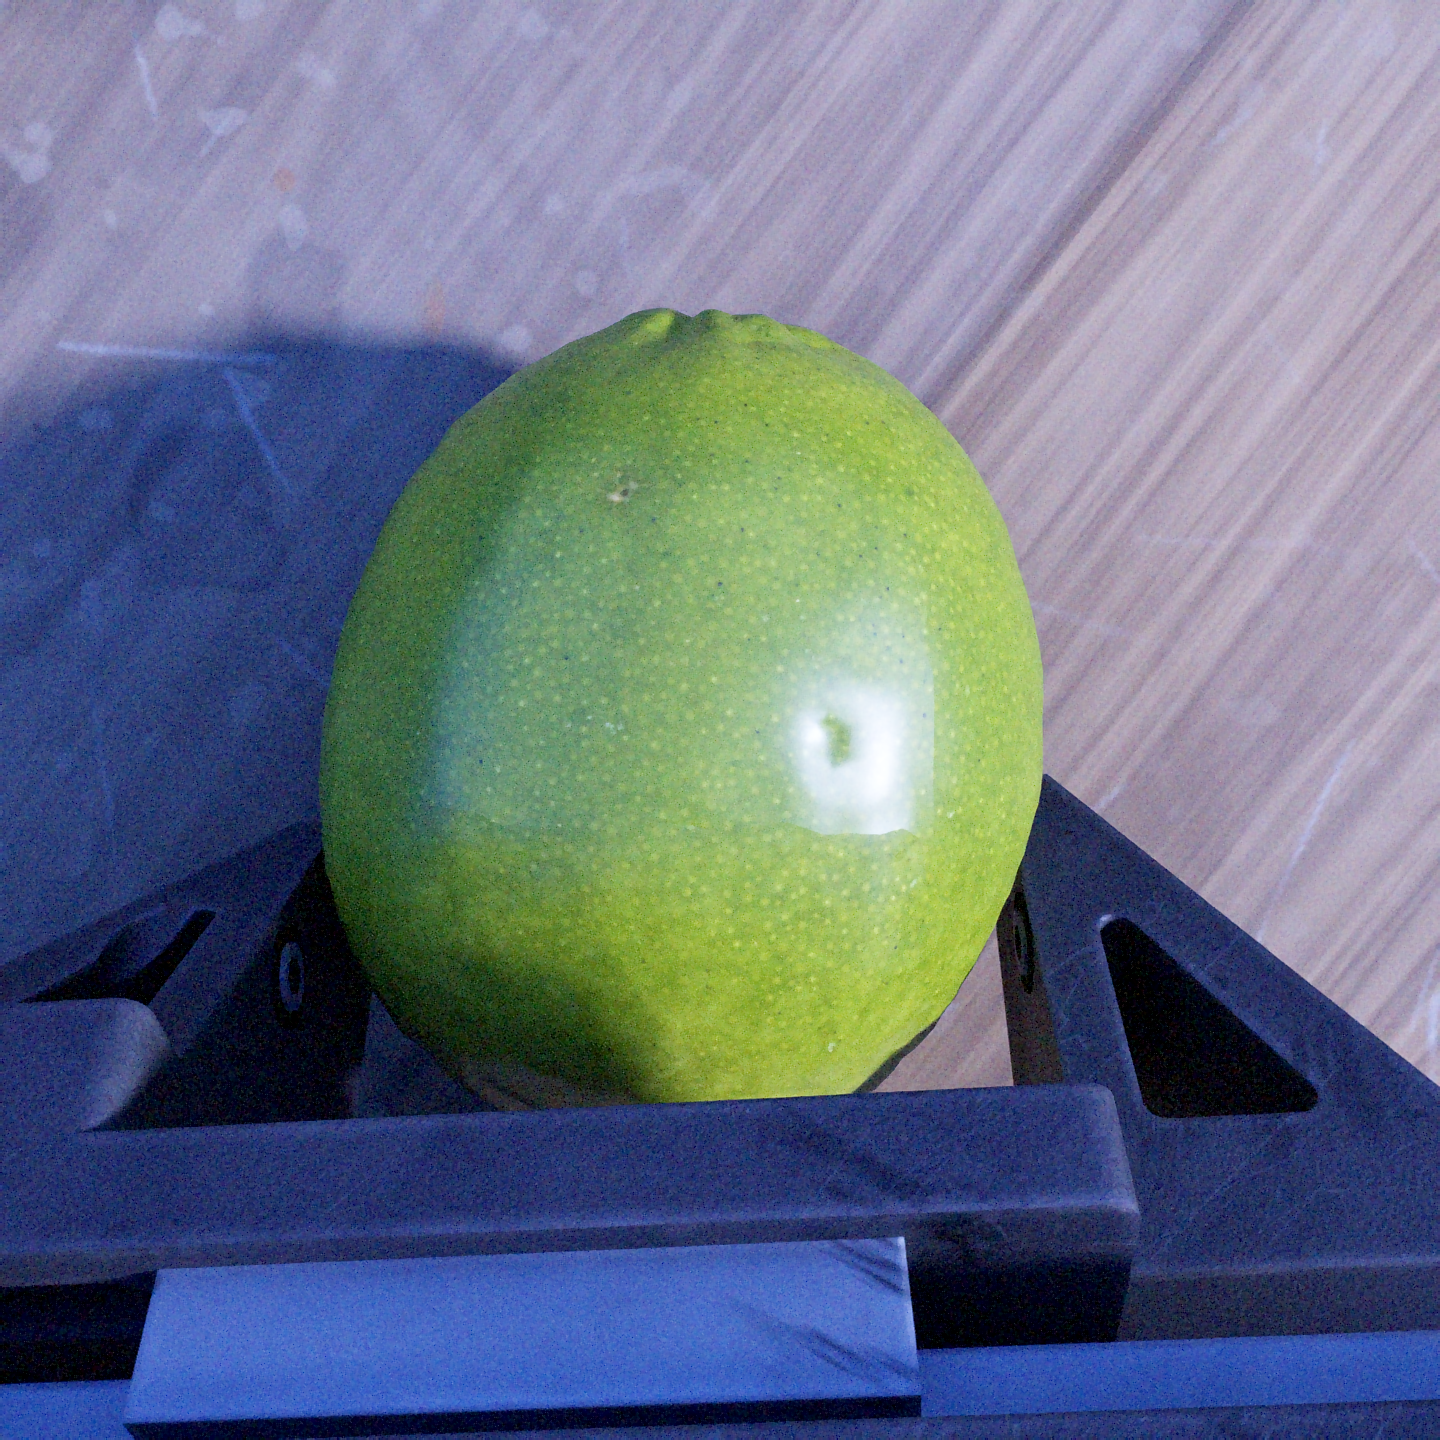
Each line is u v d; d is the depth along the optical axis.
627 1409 0.079
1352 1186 0.106
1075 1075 0.115
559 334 0.157
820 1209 0.083
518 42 0.154
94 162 0.153
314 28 0.153
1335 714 0.164
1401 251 0.159
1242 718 0.164
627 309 0.157
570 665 0.107
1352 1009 0.168
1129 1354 0.083
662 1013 0.109
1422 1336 0.083
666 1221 0.083
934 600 0.111
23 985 0.115
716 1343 0.081
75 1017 0.096
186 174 0.154
